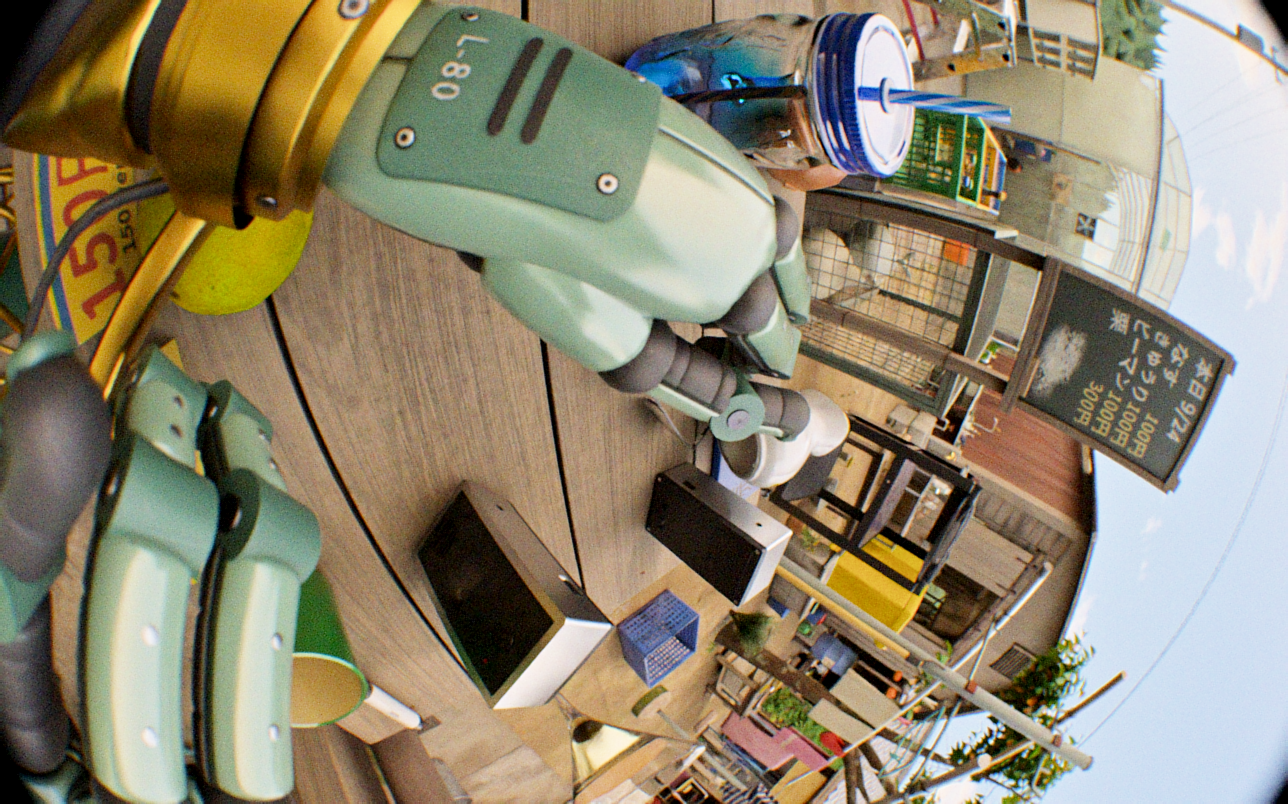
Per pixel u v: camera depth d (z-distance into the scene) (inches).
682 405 3.81
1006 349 256.68
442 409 8.37
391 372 7.28
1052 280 26.11
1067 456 152.53
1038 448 159.24
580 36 6.41
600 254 2.46
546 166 2.06
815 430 13.32
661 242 2.48
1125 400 24.45
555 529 12.30
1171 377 19.38
